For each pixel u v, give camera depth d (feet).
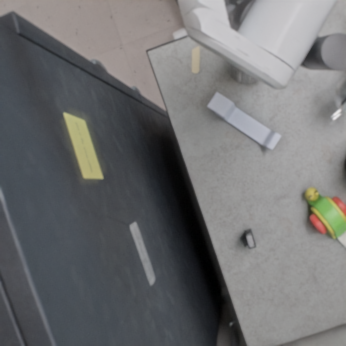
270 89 2.954
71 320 1.157
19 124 1.251
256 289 3.002
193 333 2.538
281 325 2.989
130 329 1.565
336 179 2.924
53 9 6.135
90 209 1.595
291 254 2.970
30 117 1.342
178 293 2.516
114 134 2.312
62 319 1.111
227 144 2.996
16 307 1.041
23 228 1.081
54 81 1.665
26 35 1.548
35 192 1.212
